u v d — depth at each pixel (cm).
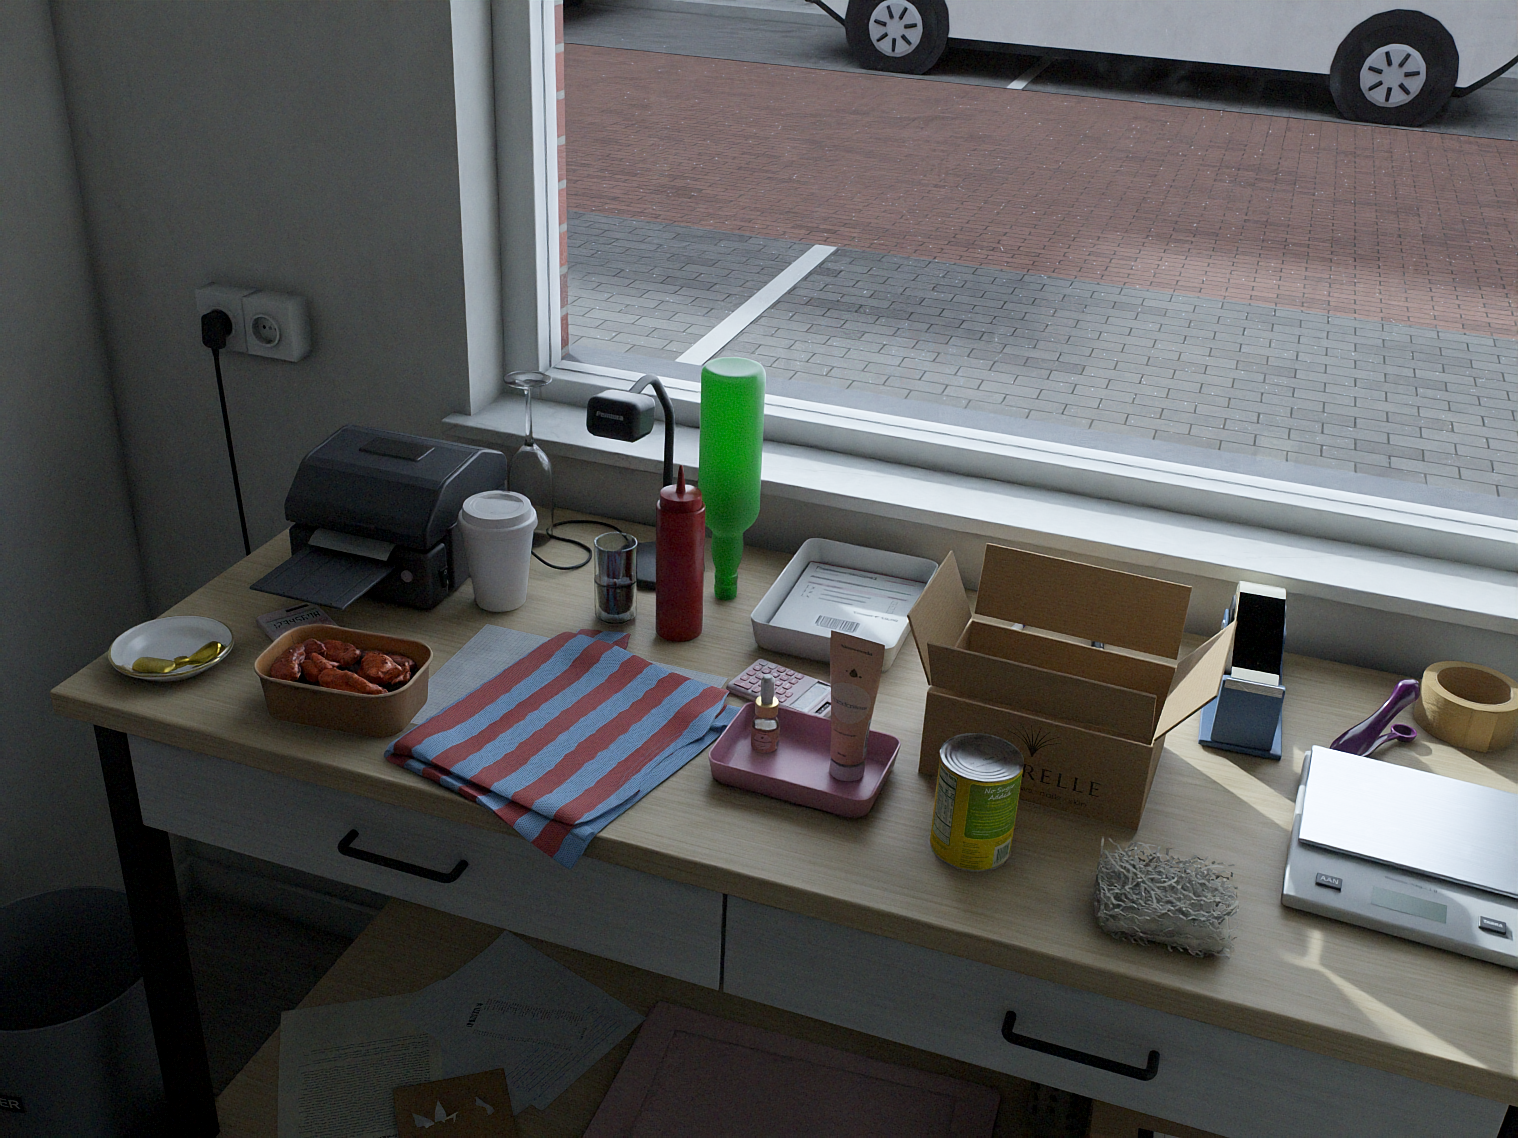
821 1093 203.2
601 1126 196.9
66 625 223.1
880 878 136.7
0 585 209.2
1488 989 127.1
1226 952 129.4
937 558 188.5
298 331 203.7
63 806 229.9
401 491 172.5
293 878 256.4
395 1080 203.3
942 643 151.1
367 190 193.5
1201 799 149.4
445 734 151.6
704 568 187.1
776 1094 202.8
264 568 183.7
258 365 211.7
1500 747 159.4
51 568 217.9
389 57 184.4
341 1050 207.6
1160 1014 131.1
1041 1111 198.0
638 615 177.2
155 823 166.3
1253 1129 133.0
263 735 152.6
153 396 220.7
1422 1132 127.1
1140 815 143.7
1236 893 130.5
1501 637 168.7
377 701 150.3
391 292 199.0
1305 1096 129.6
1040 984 134.1
